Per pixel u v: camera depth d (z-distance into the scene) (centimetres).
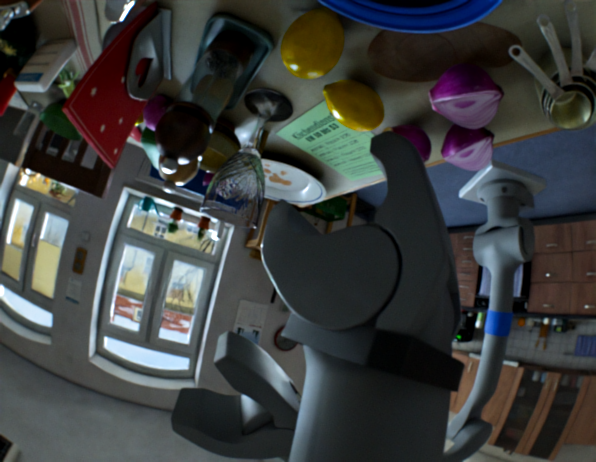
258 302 222.6
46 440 45.5
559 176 91.0
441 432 5.2
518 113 18.4
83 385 130.1
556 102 12.7
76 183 51.9
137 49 17.3
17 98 26.7
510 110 18.8
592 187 73.8
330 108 25.5
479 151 23.3
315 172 53.4
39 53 13.8
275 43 21.9
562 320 103.4
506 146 99.1
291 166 47.9
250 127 41.1
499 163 28.0
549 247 129.7
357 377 6.6
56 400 88.8
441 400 5.8
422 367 5.4
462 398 171.1
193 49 23.6
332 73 24.9
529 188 28.1
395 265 7.2
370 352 5.9
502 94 14.7
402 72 21.5
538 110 15.9
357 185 54.3
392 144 11.3
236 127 41.9
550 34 5.5
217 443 14.7
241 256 218.6
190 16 18.1
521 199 29.0
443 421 5.5
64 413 83.1
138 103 25.9
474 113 17.8
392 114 29.0
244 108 35.7
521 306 142.1
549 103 11.9
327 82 26.7
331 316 7.7
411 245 7.2
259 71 26.9
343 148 40.8
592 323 85.2
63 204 156.8
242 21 18.6
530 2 5.6
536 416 88.7
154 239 202.1
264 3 16.5
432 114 26.1
